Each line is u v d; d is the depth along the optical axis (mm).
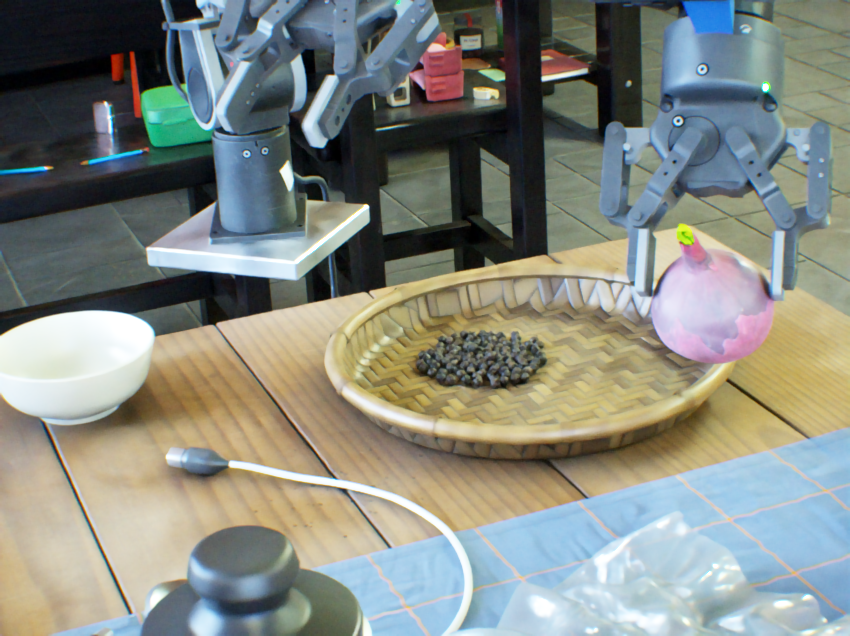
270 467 1031
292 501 989
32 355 1149
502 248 3020
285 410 1105
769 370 1119
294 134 2915
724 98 986
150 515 982
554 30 5333
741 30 975
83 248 3675
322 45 987
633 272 991
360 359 1155
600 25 4094
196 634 481
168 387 1148
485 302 1234
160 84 4248
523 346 1154
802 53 4922
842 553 896
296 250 1336
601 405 1076
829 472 980
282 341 1211
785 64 4804
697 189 990
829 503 946
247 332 1230
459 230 3135
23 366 1142
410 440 1040
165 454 1055
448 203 3812
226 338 1226
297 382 1144
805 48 4968
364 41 980
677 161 987
